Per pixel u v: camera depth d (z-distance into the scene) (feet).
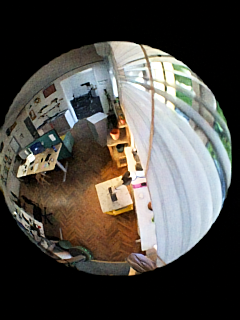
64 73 6.379
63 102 10.617
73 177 7.809
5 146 5.133
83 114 15.524
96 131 7.827
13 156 7.936
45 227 4.731
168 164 0.811
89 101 20.710
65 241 3.700
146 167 1.799
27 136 13.046
